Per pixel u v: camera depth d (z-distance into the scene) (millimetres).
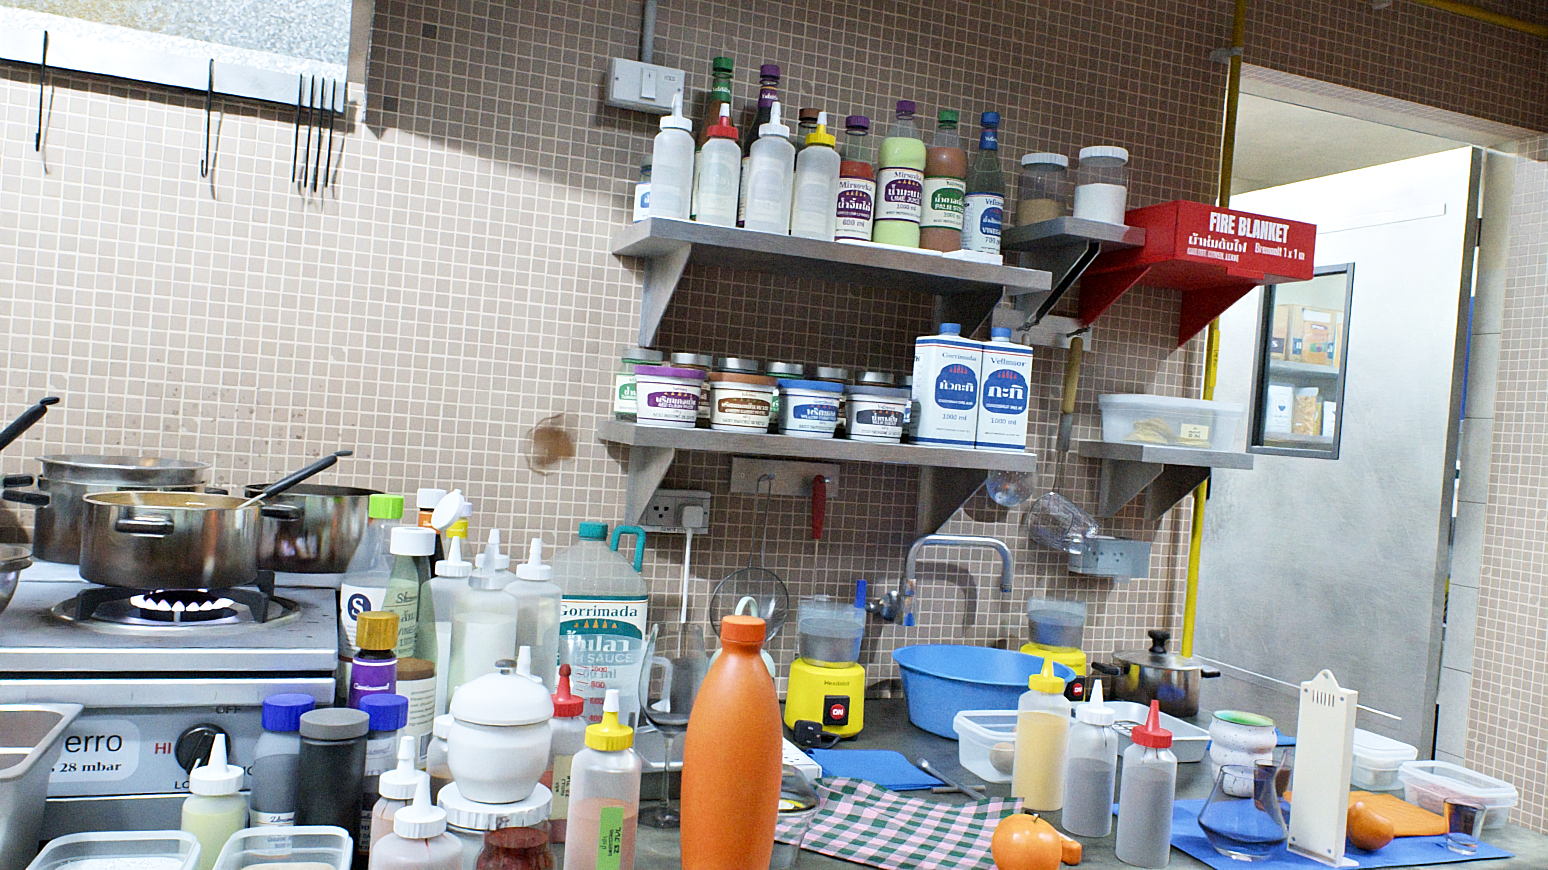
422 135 1786
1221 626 3436
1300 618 3165
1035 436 2200
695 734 1144
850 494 2067
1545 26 2570
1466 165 2794
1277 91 2507
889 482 2094
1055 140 2191
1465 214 2787
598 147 1884
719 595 1987
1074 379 2165
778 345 2008
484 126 1819
